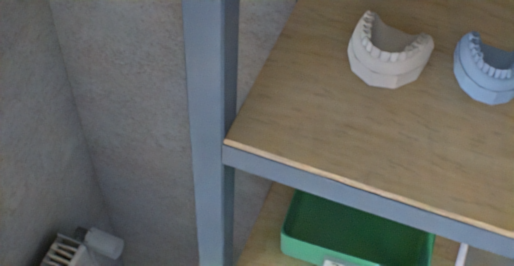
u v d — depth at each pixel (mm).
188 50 410
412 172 463
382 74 506
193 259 1574
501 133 493
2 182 1031
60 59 1100
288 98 504
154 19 937
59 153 1209
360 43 515
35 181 1146
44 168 1166
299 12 573
